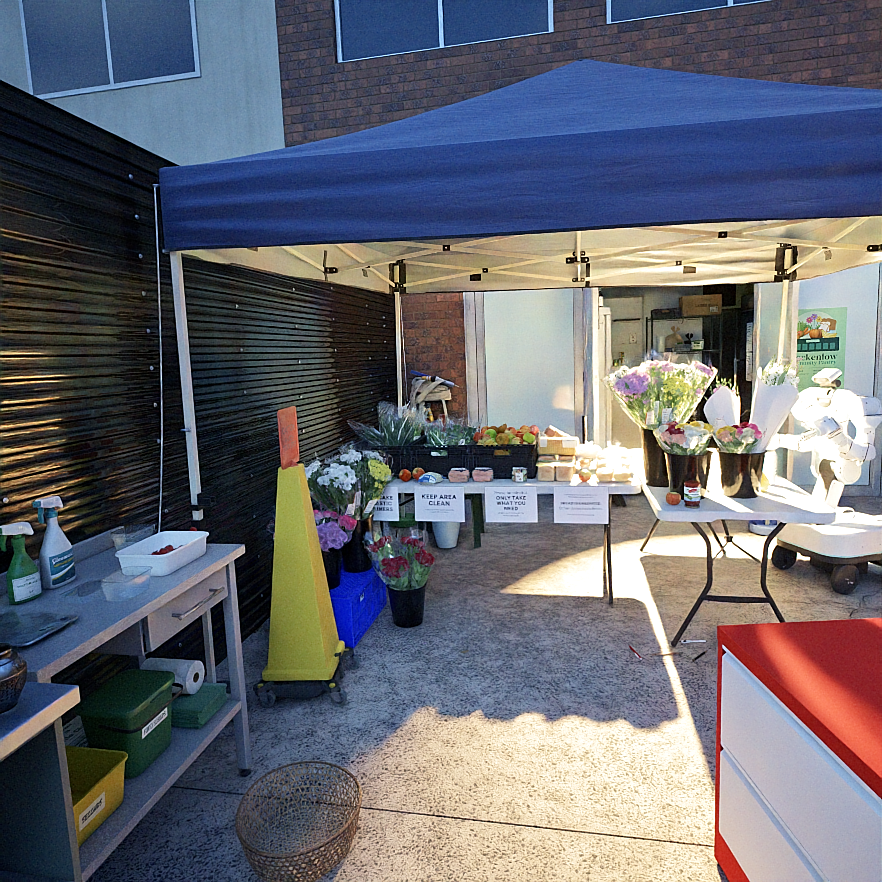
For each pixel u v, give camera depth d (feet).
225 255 9.149
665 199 6.302
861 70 17.578
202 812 6.872
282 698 9.127
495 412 21.331
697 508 9.466
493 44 19.405
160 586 5.967
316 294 21.645
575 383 20.611
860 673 4.747
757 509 9.266
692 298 28.131
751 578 12.985
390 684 9.389
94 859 5.023
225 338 10.682
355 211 7.042
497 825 6.502
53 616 5.197
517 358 20.934
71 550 6.221
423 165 6.804
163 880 5.985
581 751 7.639
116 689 6.224
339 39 20.567
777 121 6.013
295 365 13.221
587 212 6.491
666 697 8.732
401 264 17.160
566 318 20.442
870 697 4.426
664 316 28.426
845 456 11.475
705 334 37.443
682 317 29.075
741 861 5.398
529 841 6.272
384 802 6.907
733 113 7.311
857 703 4.360
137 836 6.560
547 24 19.378
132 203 8.263
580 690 9.003
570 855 6.077
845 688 4.553
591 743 7.785
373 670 9.831
